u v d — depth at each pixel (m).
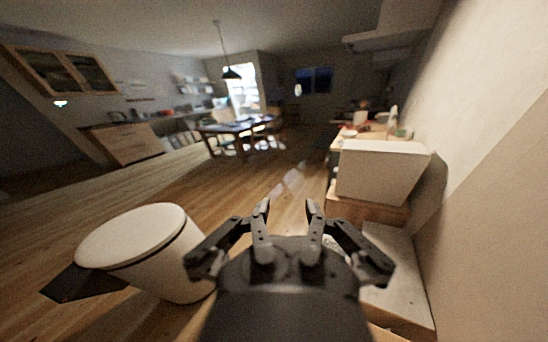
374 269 0.100
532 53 0.352
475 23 0.604
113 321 0.822
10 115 2.631
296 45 3.331
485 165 0.403
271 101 4.112
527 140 0.318
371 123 1.475
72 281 0.473
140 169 2.646
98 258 0.517
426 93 0.941
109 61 2.628
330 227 0.142
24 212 1.754
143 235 0.590
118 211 1.657
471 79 0.546
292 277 0.090
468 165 0.463
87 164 3.048
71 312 0.871
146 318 0.825
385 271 0.095
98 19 1.746
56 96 2.118
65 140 3.180
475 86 0.517
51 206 1.825
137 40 2.423
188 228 0.705
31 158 2.905
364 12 2.051
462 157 0.497
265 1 1.638
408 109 1.248
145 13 1.696
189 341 0.736
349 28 2.578
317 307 0.057
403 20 1.112
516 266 0.285
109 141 2.514
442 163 0.599
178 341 0.738
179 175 2.338
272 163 2.506
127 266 0.528
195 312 0.834
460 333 0.361
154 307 0.866
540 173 0.283
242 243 1.200
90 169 2.799
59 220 1.589
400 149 0.645
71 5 1.470
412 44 1.545
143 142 2.916
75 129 2.466
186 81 3.657
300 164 2.403
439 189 0.578
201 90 4.022
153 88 3.239
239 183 2.011
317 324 0.052
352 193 0.848
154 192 1.952
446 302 0.422
